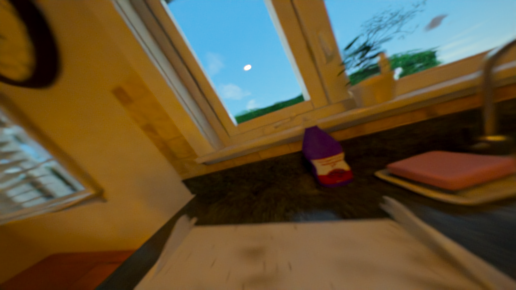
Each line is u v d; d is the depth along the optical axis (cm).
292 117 29.4
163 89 30.1
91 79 34.5
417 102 20.8
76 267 68.8
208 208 29.4
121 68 31.8
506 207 11.7
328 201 19.6
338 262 11.2
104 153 44.6
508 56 23.8
